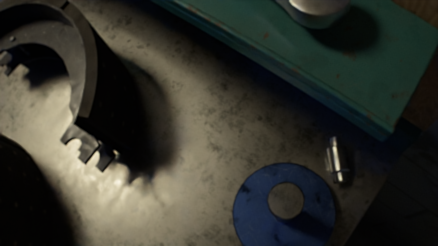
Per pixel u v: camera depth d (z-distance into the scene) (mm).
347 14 307
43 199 638
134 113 666
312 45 332
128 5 784
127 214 631
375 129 300
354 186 591
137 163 659
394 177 801
